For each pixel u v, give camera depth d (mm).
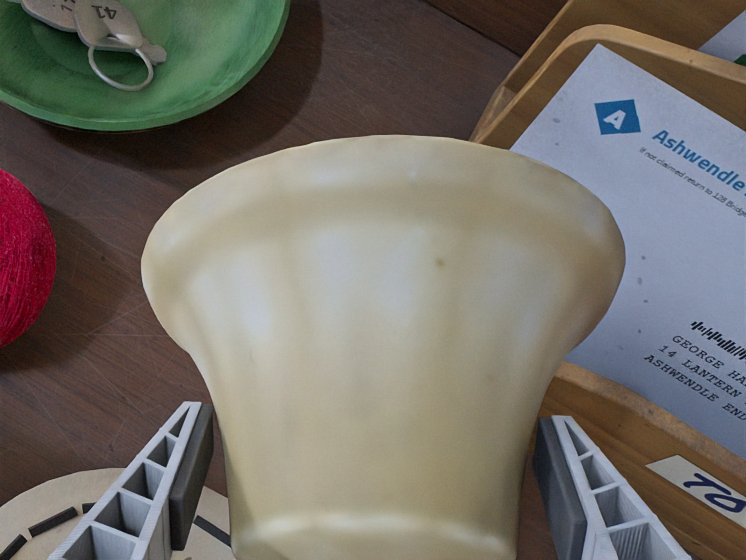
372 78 349
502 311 141
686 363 274
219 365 161
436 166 134
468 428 138
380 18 356
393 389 139
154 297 176
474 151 134
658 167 233
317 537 139
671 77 249
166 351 320
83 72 335
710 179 228
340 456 139
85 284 325
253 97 345
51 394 315
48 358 318
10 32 332
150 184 335
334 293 142
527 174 135
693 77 244
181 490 144
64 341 320
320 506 138
